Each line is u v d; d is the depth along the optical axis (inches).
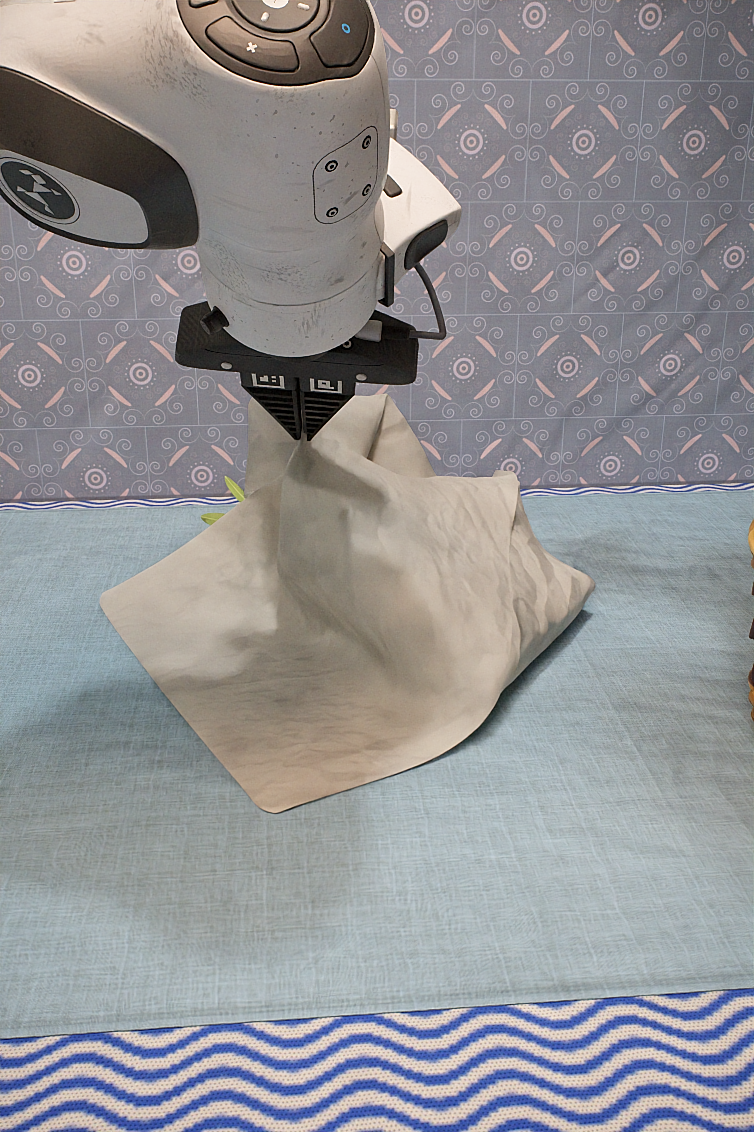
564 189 38.81
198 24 15.05
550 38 36.89
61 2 16.52
